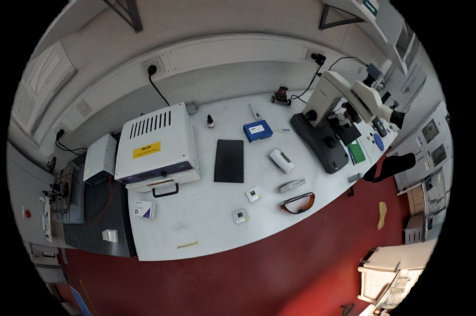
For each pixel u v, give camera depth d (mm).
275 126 649
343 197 1157
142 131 422
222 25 347
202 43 356
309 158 568
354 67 527
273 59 489
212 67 532
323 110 470
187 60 403
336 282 677
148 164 364
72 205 320
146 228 432
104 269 702
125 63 314
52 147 284
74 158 561
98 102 354
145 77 392
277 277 848
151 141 401
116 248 345
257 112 669
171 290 763
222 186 519
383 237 756
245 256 971
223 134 627
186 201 491
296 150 587
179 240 421
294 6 255
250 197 488
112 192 456
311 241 986
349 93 305
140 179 397
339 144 533
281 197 494
